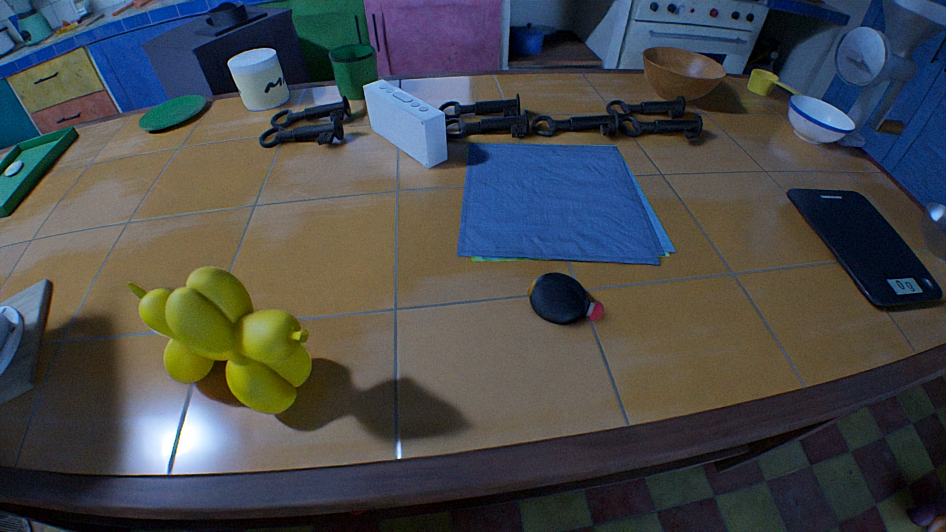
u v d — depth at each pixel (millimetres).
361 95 676
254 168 545
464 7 1616
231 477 276
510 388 332
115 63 1482
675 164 564
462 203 488
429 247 440
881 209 518
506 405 322
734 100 736
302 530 963
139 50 1473
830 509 971
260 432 301
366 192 506
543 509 1015
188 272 412
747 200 512
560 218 469
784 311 387
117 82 1547
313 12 1527
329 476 281
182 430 297
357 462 289
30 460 261
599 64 1945
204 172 541
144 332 358
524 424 311
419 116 490
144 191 514
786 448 1104
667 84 664
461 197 500
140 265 418
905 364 340
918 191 1281
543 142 593
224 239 447
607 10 1795
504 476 285
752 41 1866
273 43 1293
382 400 322
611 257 429
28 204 508
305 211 480
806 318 381
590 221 467
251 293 394
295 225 463
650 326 374
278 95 664
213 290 230
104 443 283
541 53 1975
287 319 241
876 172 592
